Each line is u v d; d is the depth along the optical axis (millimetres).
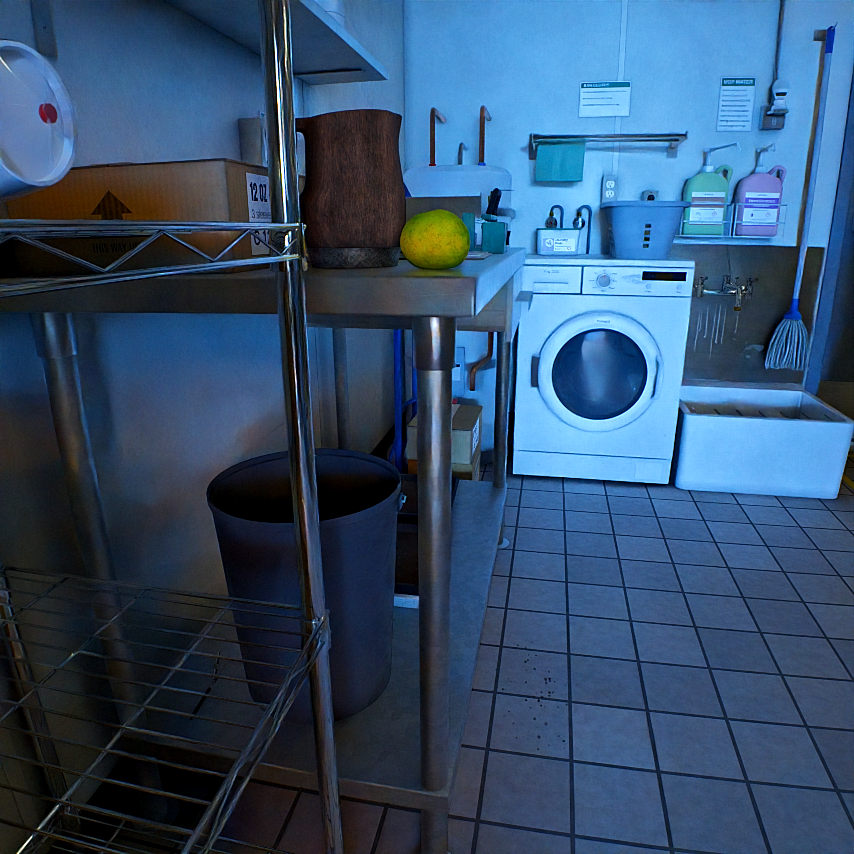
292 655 901
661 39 2375
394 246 732
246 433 1398
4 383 744
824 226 2462
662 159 2512
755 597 1619
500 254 1154
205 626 1199
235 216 652
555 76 2496
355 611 905
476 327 1325
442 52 2552
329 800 706
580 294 2190
